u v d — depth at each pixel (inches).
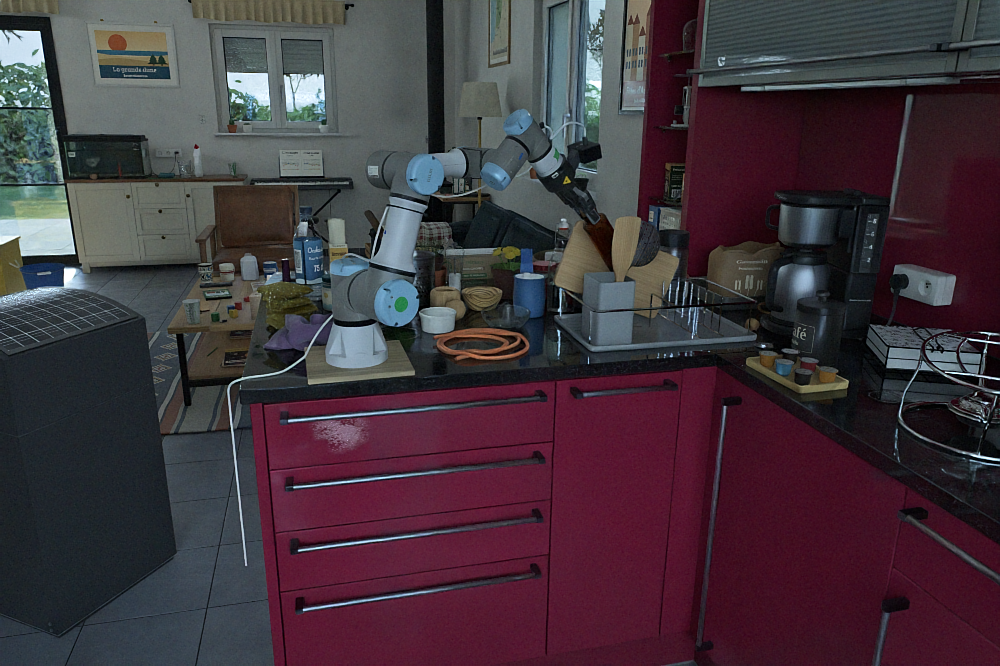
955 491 40.61
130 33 251.11
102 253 253.10
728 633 65.81
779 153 86.15
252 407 55.42
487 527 61.71
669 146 95.76
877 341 61.93
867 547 48.03
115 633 80.53
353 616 62.85
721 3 78.51
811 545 53.63
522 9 191.51
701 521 69.44
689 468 67.28
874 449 45.80
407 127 283.16
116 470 83.62
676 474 67.11
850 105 78.11
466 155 59.94
